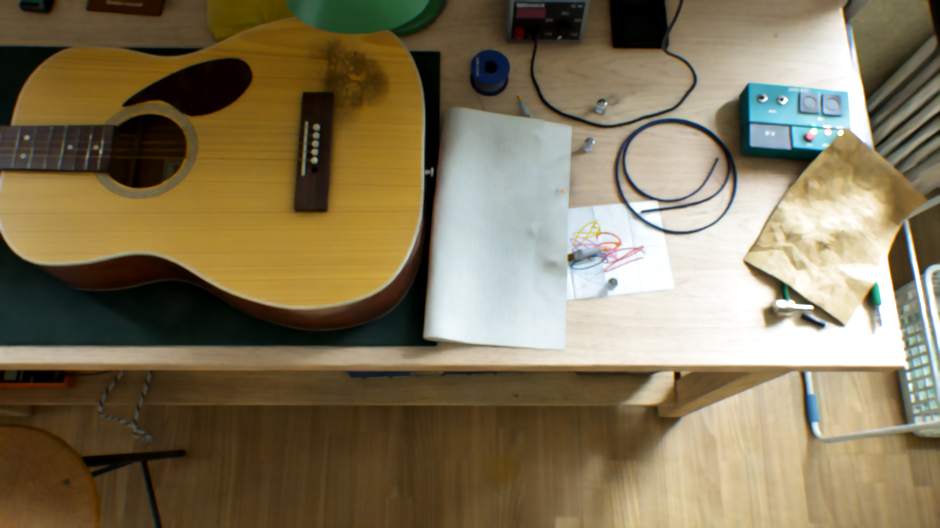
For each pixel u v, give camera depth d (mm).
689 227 1026
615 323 982
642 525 1743
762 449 1803
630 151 1059
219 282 870
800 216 1026
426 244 1005
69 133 916
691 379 1565
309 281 873
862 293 991
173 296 975
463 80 1087
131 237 884
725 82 1097
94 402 1631
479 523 1736
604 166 1051
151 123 1046
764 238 1018
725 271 1008
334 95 947
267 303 864
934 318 1705
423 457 1778
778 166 1058
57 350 954
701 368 979
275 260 880
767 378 1295
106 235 884
